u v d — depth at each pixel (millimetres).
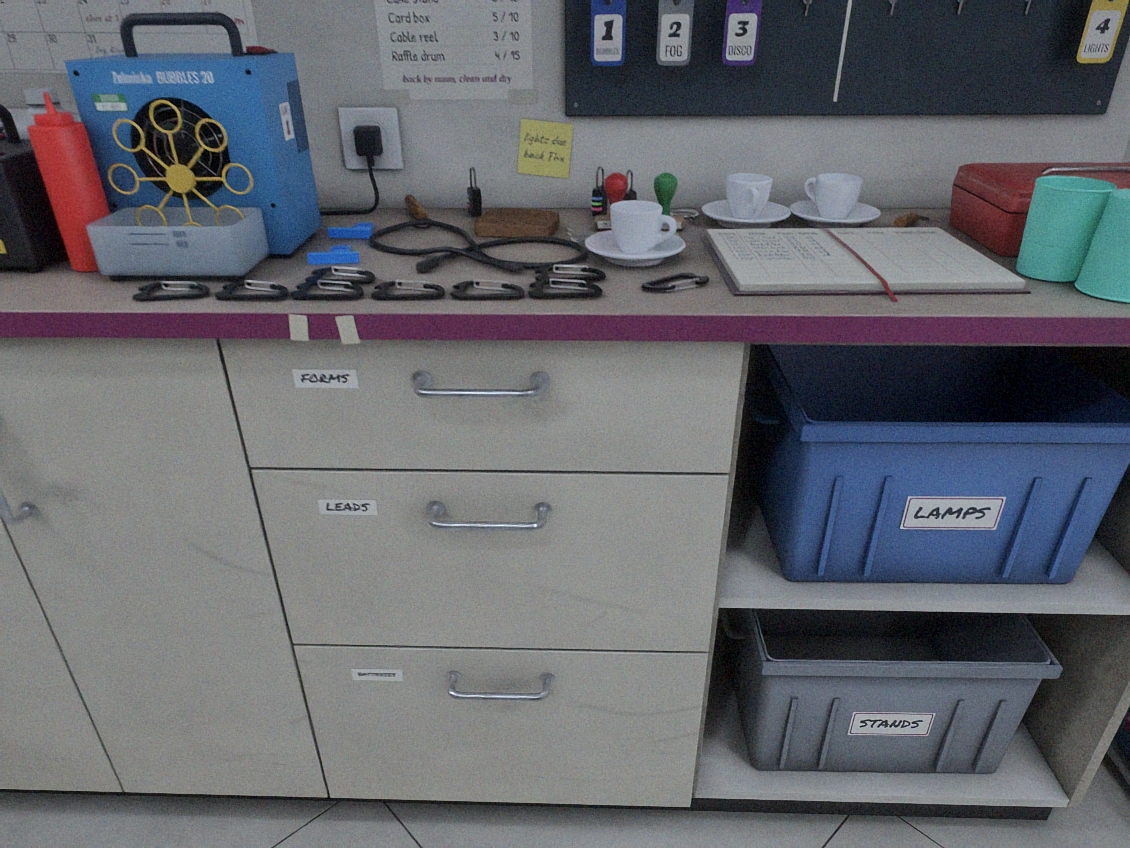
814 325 767
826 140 1094
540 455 878
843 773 1212
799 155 1106
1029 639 1131
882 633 1441
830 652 1400
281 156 900
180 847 1227
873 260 873
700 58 1038
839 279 816
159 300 814
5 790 1312
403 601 993
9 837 1244
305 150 976
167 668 1068
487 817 1268
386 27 1043
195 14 858
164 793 1301
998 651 1210
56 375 849
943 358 1178
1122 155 1091
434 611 999
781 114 1069
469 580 972
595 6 985
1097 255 789
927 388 1202
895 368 1188
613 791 1164
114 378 848
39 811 1284
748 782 1199
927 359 1180
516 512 918
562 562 952
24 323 796
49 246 909
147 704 1105
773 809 1266
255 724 1118
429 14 1034
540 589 975
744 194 1022
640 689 1056
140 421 874
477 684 1062
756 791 1186
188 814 1277
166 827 1257
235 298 808
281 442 881
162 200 904
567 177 1130
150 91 846
